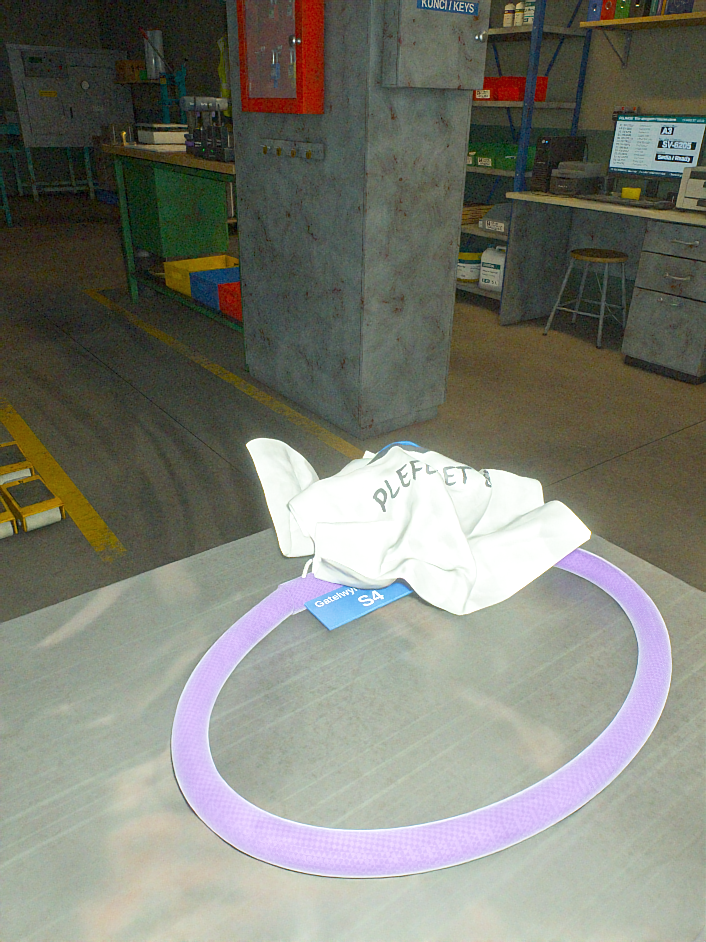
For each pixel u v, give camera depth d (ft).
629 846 1.021
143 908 0.930
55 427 9.075
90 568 6.362
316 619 1.458
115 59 28.344
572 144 12.603
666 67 11.881
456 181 8.159
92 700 1.250
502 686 1.299
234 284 11.636
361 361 8.380
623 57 12.402
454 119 7.799
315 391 9.412
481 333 13.222
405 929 0.912
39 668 1.318
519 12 12.387
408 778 1.117
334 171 7.828
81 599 1.502
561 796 1.030
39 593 6.027
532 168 13.454
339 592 1.480
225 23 22.312
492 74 14.728
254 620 1.365
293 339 9.513
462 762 1.147
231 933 0.904
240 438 8.885
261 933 0.905
